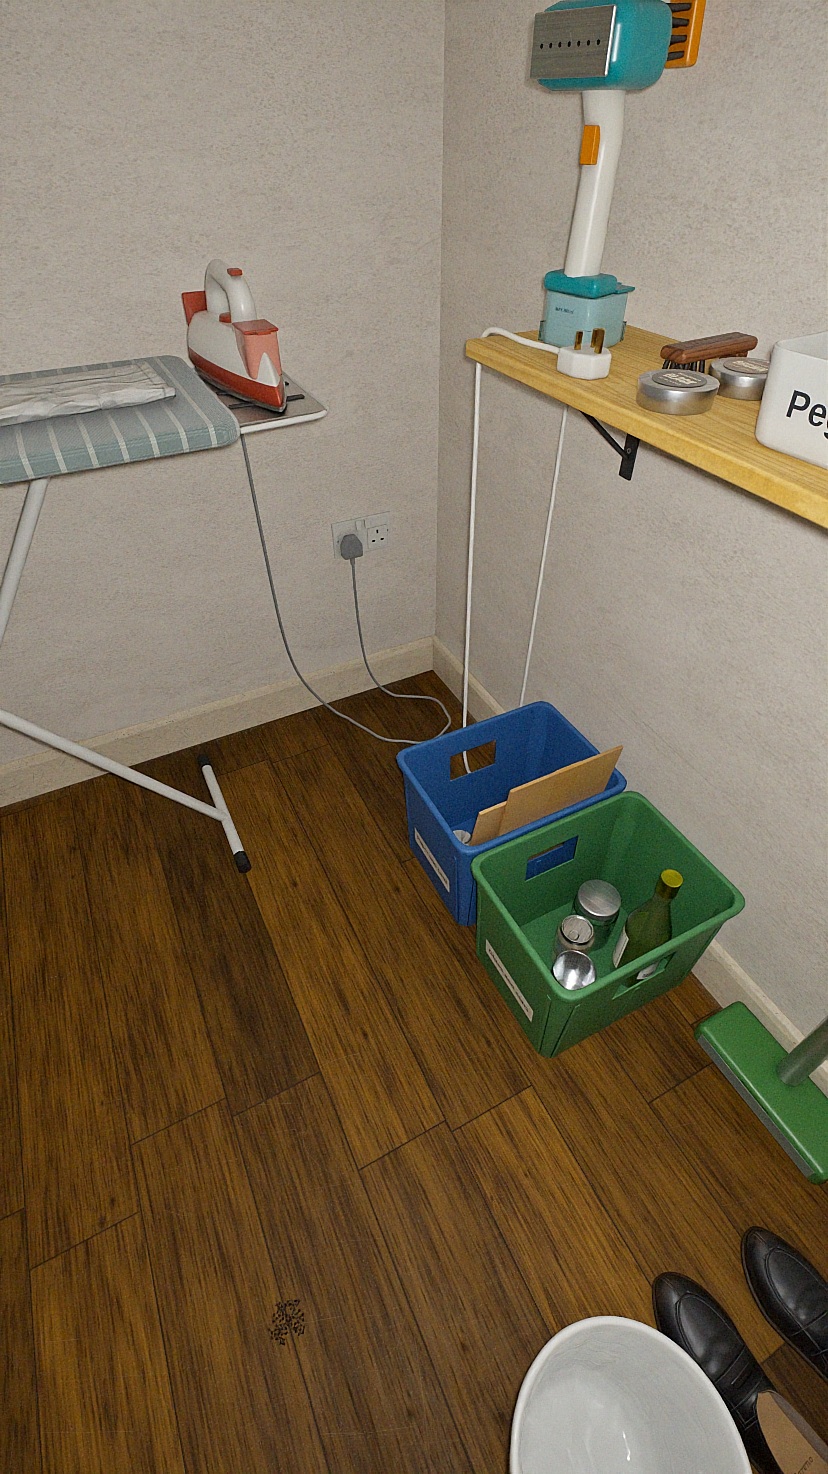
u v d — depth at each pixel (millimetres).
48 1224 951
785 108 647
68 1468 780
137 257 1037
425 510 1568
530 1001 1052
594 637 1192
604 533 1079
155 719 1583
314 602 1586
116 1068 1106
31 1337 863
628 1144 1022
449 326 1287
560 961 1155
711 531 887
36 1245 933
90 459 781
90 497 1220
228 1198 973
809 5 603
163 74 927
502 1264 916
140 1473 777
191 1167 1002
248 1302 888
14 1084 1088
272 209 1078
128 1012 1174
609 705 1217
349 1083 1088
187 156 991
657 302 848
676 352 692
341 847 1436
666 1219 953
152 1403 819
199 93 955
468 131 1062
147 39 899
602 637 1171
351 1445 793
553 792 1083
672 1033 1145
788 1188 980
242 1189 981
